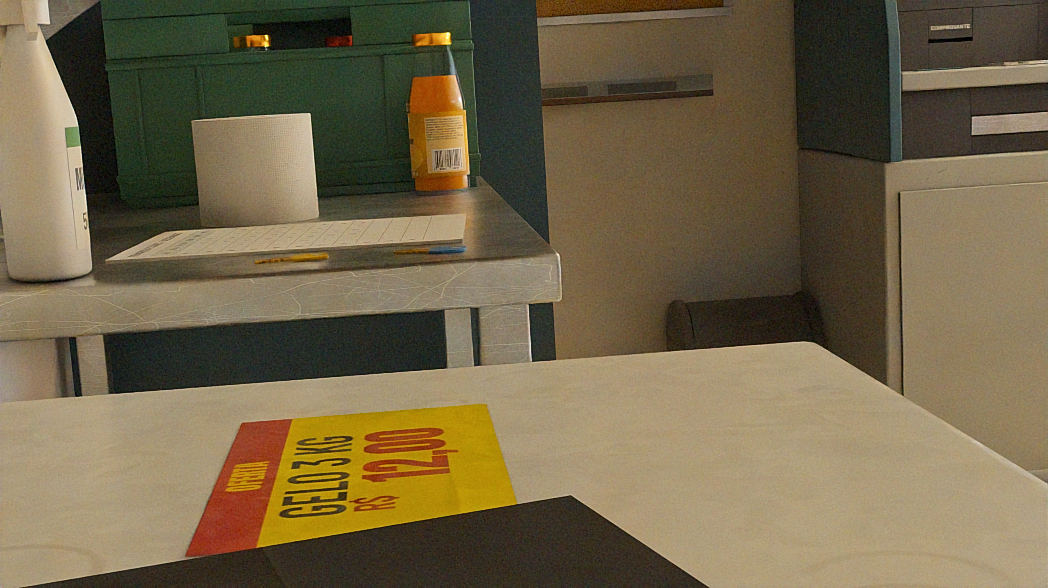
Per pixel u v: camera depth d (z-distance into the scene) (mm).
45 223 976
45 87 975
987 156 2731
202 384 1952
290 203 1314
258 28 1889
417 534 508
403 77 1585
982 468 550
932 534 479
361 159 1595
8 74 977
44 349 1793
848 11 2848
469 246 1049
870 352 2864
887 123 2671
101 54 1875
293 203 1316
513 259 981
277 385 782
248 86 1572
